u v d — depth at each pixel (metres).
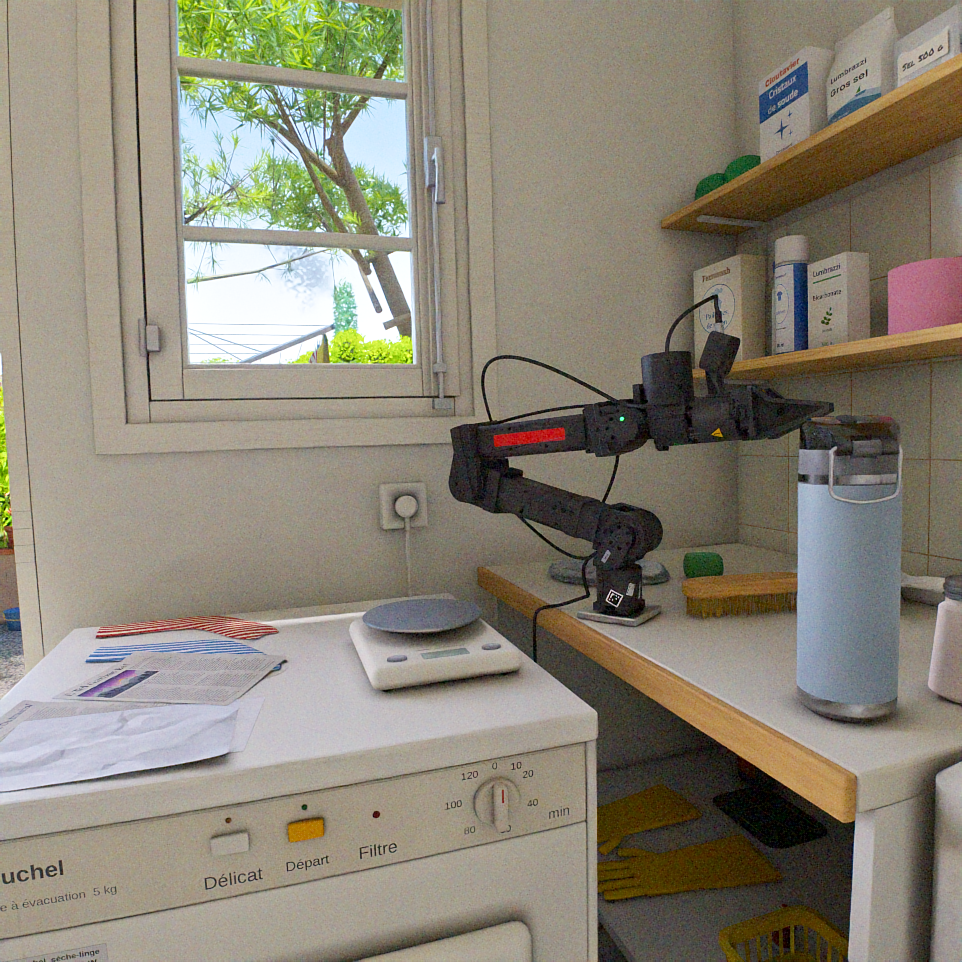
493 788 0.597
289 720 0.630
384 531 1.214
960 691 0.556
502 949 0.585
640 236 1.342
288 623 0.977
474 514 1.266
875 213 1.078
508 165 1.247
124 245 1.055
